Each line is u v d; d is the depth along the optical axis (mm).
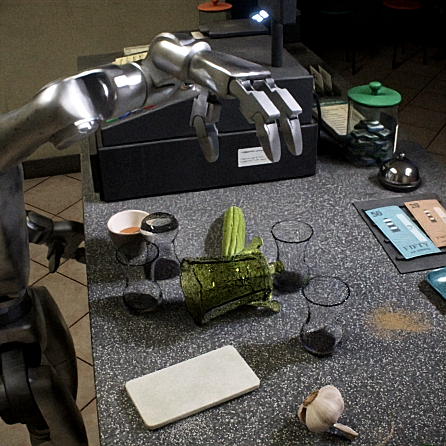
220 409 734
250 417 722
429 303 884
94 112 721
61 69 2925
